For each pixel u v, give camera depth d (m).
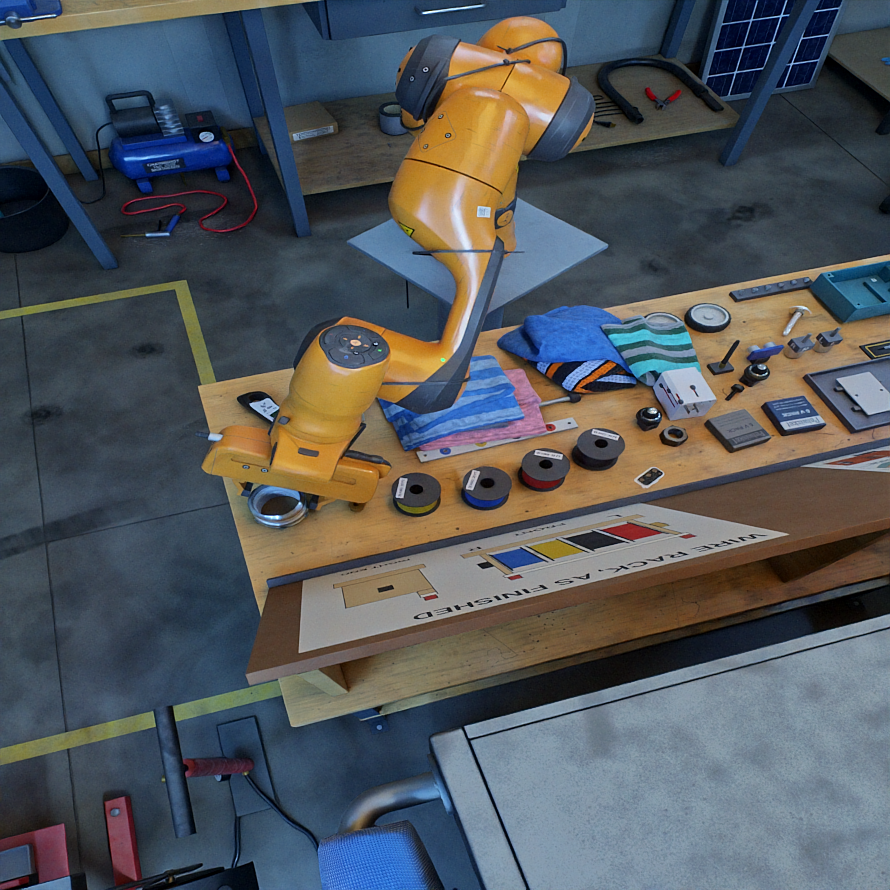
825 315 1.158
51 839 1.301
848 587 1.538
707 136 2.785
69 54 2.282
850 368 1.093
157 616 1.723
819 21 2.720
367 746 1.558
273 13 2.322
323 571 0.891
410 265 1.385
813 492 0.802
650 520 0.826
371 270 2.380
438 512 0.961
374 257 1.399
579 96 0.800
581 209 2.548
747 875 0.334
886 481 0.783
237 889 0.968
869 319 1.153
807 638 0.396
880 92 2.721
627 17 2.658
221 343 2.204
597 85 2.681
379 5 1.781
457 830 1.468
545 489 0.978
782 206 2.553
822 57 2.850
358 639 0.597
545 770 0.359
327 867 0.390
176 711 1.600
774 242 2.448
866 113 2.866
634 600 0.892
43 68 2.302
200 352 2.184
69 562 1.801
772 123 2.831
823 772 0.358
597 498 0.972
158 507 1.888
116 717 1.594
